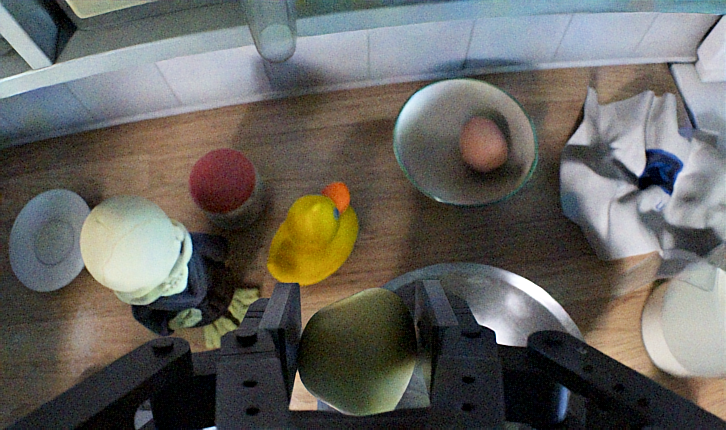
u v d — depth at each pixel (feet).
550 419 0.364
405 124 1.597
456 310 0.478
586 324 1.494
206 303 1.335
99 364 1.499
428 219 1.622
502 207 1.627
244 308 1.527
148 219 0.994
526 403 0.367
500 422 0.250
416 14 0.496
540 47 1.687
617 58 1.782
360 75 1.744
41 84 0.502
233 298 1.541
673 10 0.509
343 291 1.557
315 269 1.463
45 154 1.755
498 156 1.535
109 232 0.953
